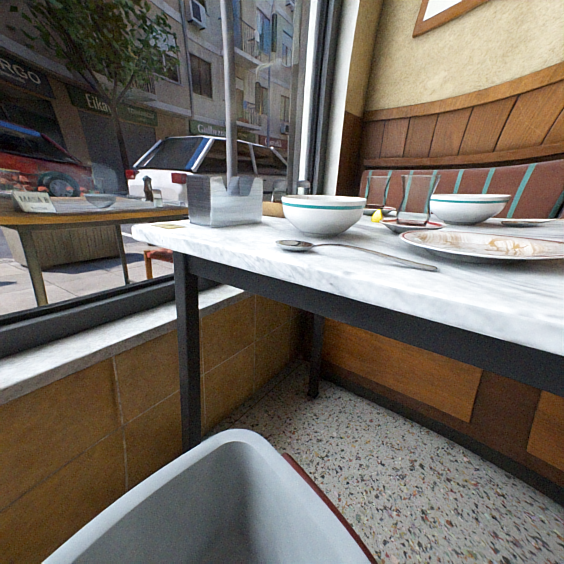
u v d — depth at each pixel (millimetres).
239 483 335
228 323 992
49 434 638
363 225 612
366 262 337
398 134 1308
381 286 276
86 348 593
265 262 352
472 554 809
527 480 976
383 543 784
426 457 992
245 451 327
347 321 365
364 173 1355
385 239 473
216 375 1003
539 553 853
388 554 770
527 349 270
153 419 831
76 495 722
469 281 284
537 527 895
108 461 756
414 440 1047
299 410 1146
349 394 1242
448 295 248
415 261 348
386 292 274
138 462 827
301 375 1344
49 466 659
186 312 558
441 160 1186
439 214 654
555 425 857
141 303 747
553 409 848
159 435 862
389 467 948
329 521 261
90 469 726
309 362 1299
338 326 1155
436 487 913
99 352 594
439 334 306
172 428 897
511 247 398
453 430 1046
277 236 470
